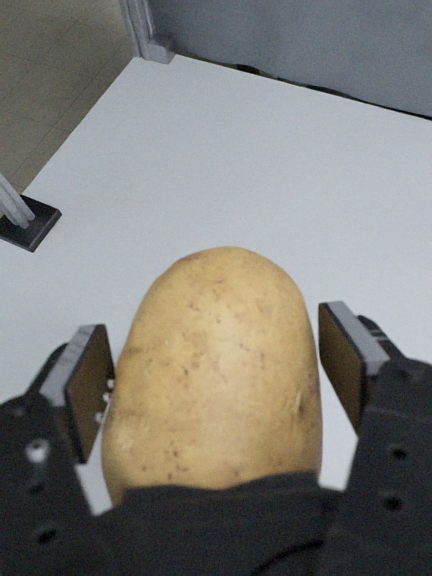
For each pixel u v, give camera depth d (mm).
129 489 67
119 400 122
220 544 56
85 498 57
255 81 583
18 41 1920
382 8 451
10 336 438
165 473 106
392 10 447
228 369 112
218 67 601
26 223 481
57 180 528
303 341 124
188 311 120
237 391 110
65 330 437
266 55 566
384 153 511
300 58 545
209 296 120
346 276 441
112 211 501
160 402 112
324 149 520
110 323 436
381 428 65
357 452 61
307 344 126
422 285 431
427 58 473
